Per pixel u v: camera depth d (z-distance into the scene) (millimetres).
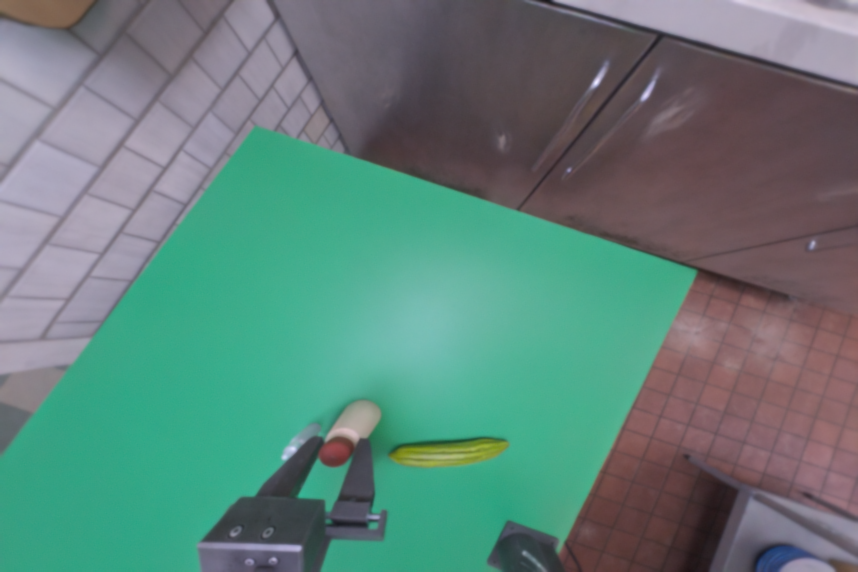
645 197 736
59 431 359
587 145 621
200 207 400
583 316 385
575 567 1059
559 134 575
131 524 346
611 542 1071
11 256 401
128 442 358
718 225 757
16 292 425
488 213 403
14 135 351
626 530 1077
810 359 1169
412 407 367
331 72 644
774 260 839
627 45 409
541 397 371
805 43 339
